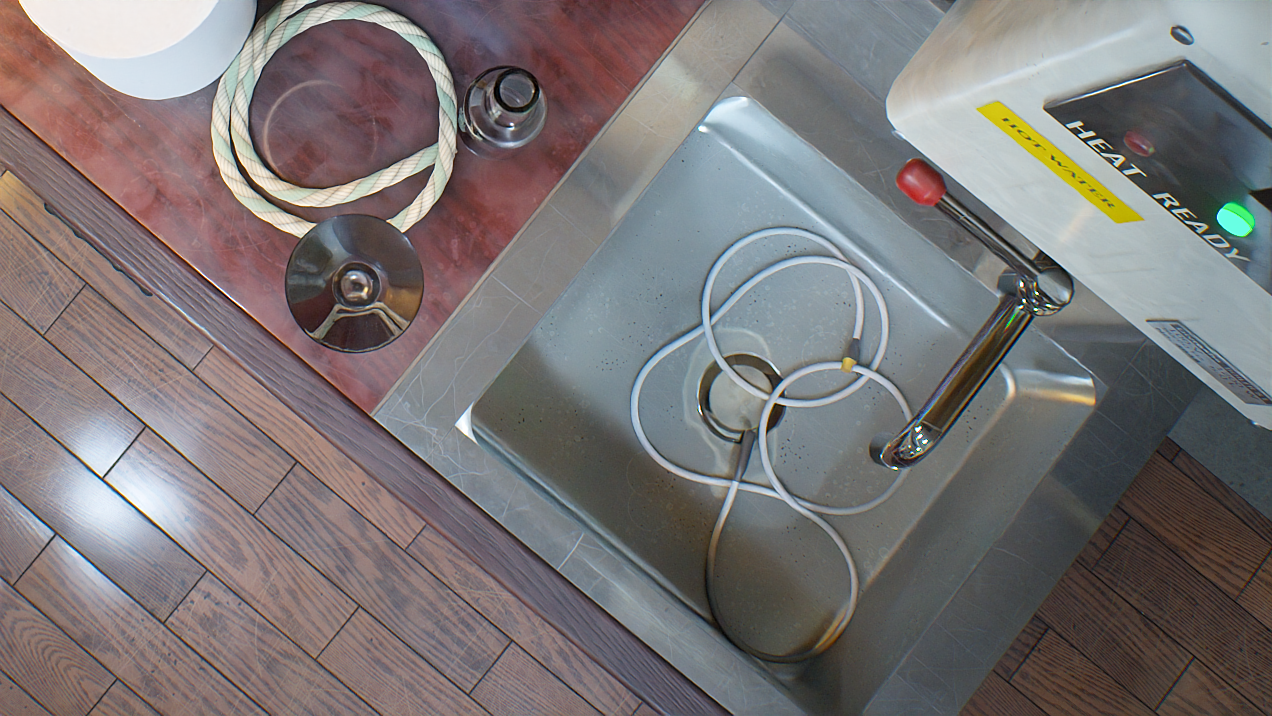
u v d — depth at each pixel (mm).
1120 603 2025
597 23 1257
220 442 2053
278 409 2058
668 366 1377
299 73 1251
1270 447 2052
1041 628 2021
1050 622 2022
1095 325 1226
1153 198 698
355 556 2033
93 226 1235
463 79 1251
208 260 1232
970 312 1314
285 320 1226
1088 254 830
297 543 2036
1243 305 736
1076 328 1225
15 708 2006
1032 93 708
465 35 1256
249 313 1226
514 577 1199
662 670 1190
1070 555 1202
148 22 1051
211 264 1231
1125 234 769
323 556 2033
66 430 2054
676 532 1358
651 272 1388
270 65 1252
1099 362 1222
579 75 1252
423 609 2025
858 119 1247
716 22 1258
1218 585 2028
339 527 2038
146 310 2075
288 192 1227
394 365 1221
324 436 1215
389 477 1209
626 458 1366
